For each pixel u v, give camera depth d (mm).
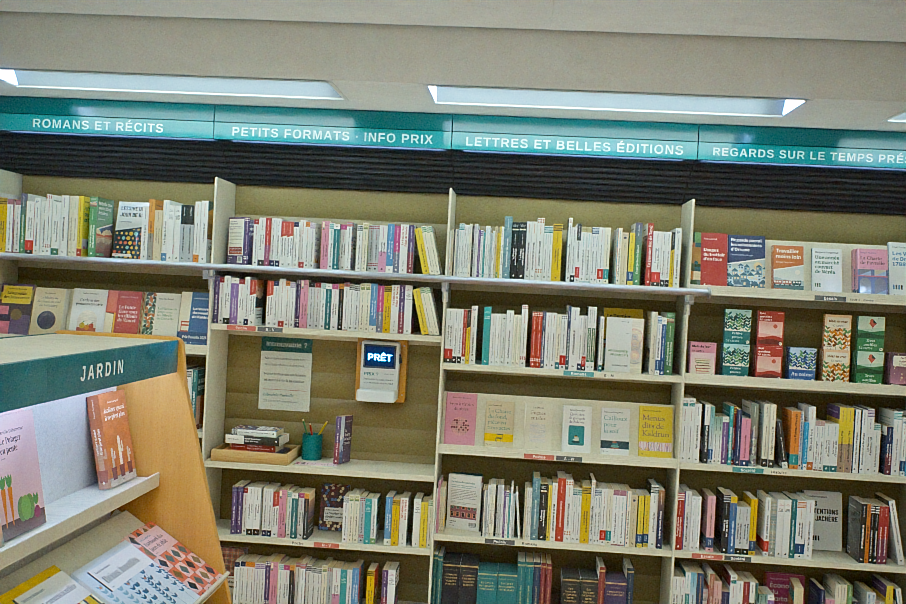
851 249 3741
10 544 1992
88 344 2395
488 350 3737
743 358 3691
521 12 2934
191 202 4043
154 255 3824
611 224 3922
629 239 3697
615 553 3938
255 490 3813
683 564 3802
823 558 3689
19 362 1848
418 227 3977
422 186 3920
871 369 3659
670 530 3753
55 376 1994
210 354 3817
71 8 3157
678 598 3700
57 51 3239
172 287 4054
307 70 3181
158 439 2714
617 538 3718
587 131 3628
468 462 3975
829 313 3866
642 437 3770
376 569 3833
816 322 3871
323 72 3177
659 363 3689
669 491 3827
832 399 3869
